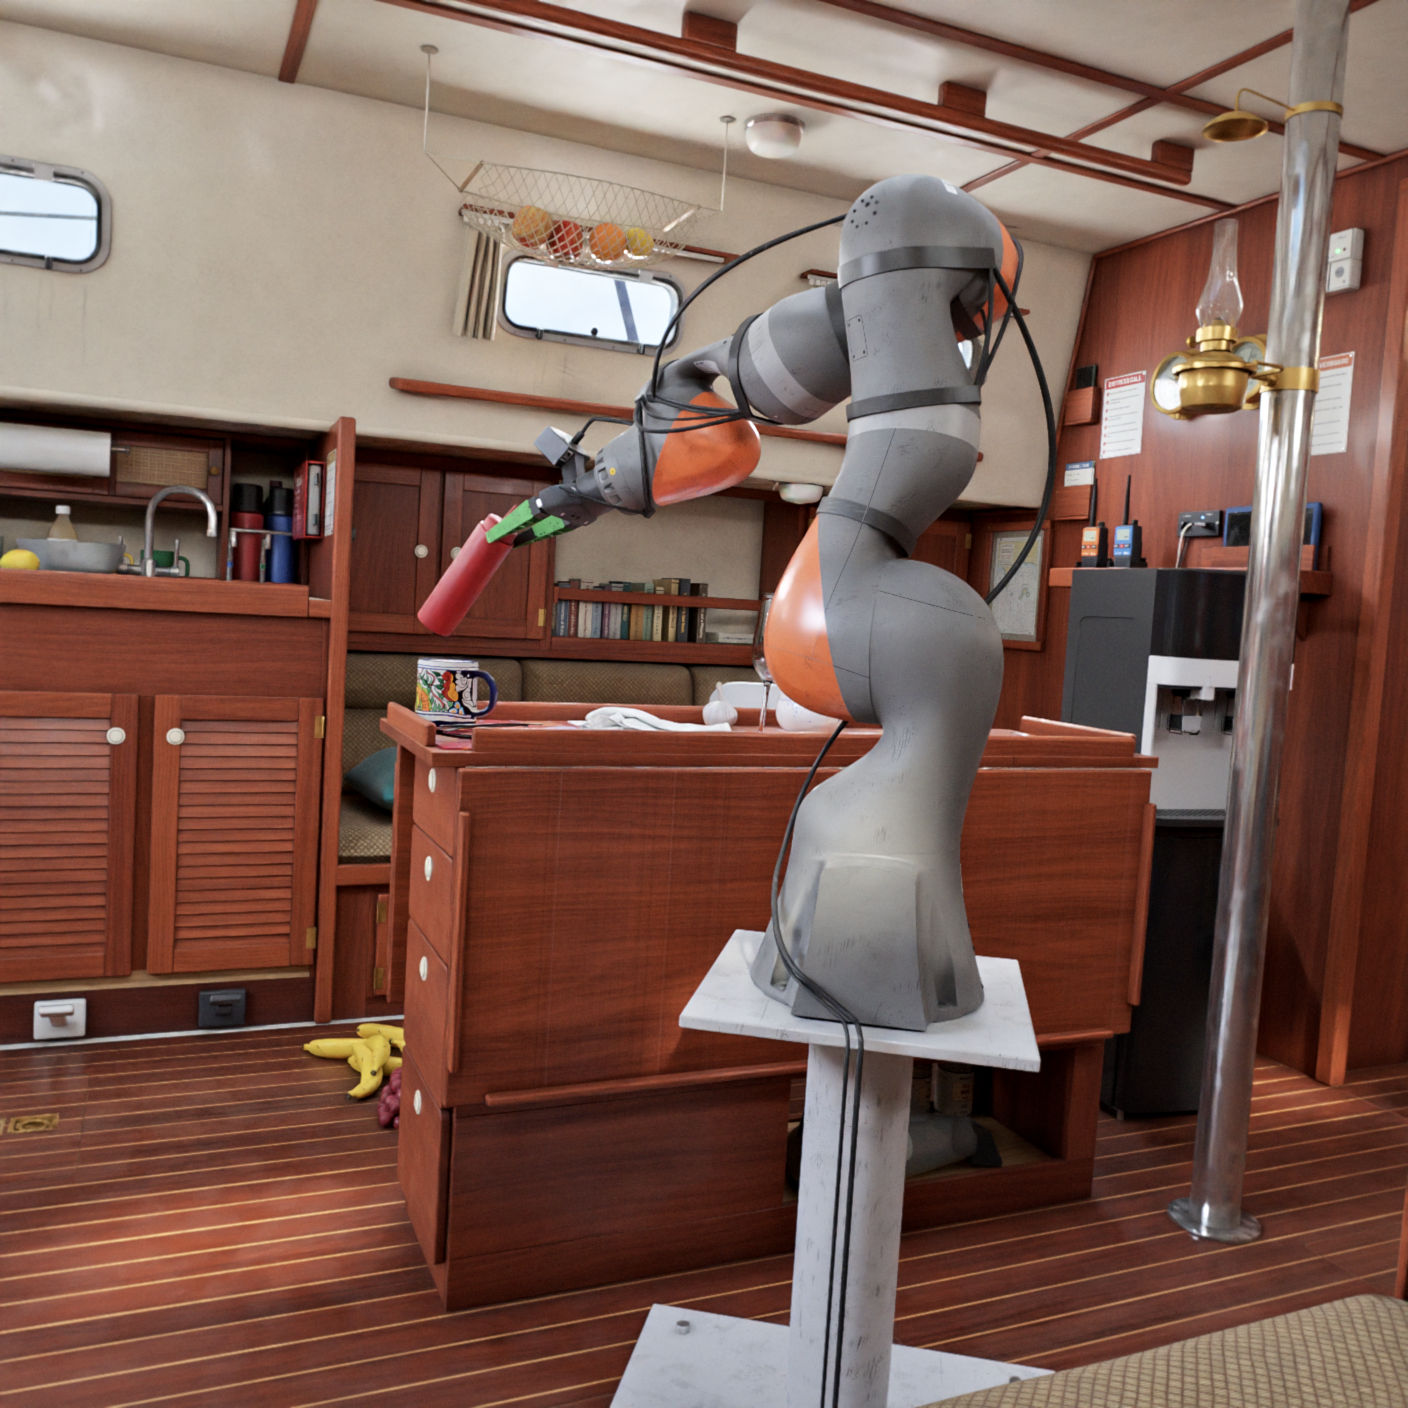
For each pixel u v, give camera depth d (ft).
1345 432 8.612
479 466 10.511
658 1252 5.642
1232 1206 6.356
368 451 10.135
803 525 11.801
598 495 5.230
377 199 8.633
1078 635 8.303
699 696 11.393
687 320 9.732
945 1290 5.662
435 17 7.183
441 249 8.886
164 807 8.077
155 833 8.068
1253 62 7.122
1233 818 6.288
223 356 8.539
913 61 7.383
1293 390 6.078
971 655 3.890
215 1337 4.979
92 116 7.859
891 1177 4.145
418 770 5.831
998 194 9.588
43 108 7.749
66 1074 7.481
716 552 12.336
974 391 4.062
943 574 4.003
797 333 4.492
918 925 3.862
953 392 4.033
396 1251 5.713
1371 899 8.838
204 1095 7.302
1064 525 11.274
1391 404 8.256
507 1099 5.000
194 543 10.395
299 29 7.398
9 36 7.580
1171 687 7.489
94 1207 5.938
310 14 7.194
